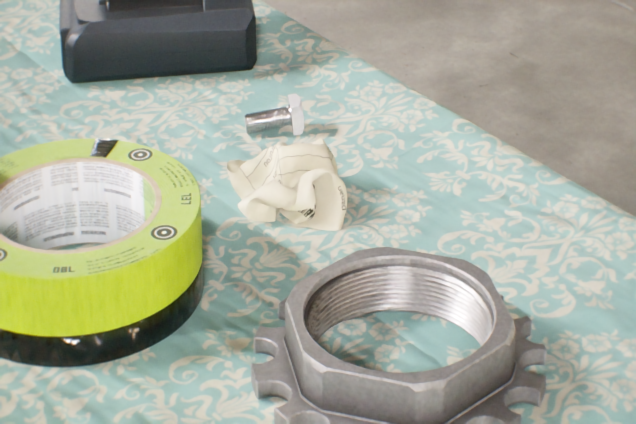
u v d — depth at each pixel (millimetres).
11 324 734
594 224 832
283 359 728
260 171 853
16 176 796
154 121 933
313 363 694
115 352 740
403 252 764
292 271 802
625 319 765
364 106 945
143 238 748
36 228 812
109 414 709
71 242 823
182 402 716
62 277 722
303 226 835
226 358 743
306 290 738
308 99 954
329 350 747
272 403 715
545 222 837
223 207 853
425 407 683
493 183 870
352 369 689
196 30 964
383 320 766
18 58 1003
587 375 729
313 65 988
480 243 822
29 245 812
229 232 833
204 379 730
